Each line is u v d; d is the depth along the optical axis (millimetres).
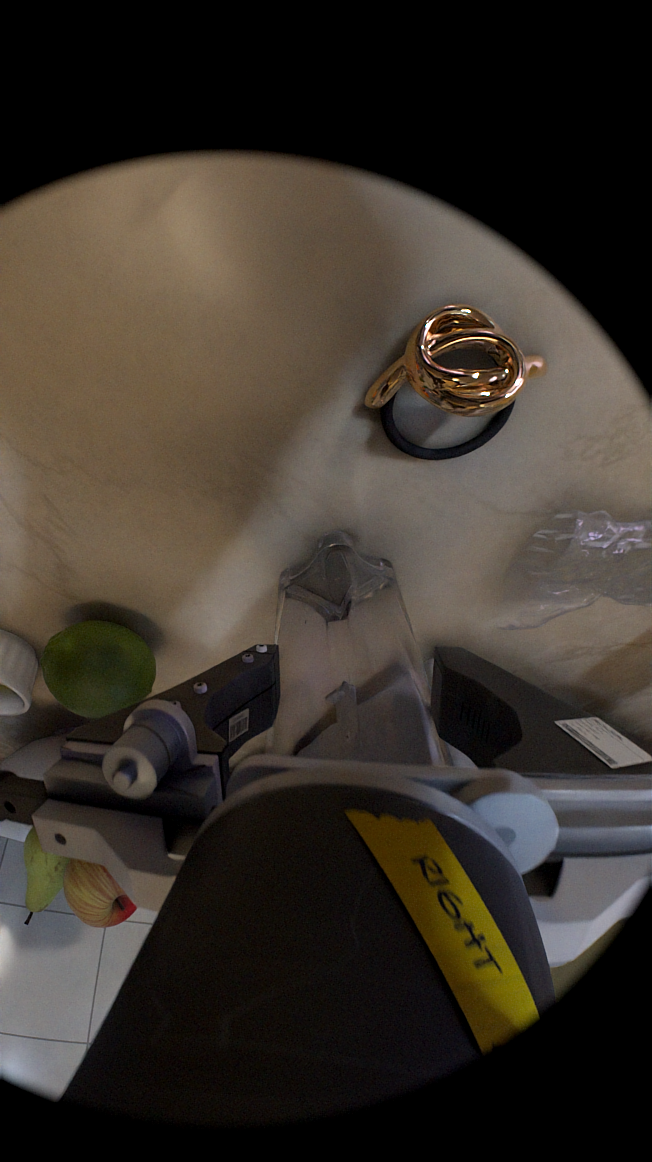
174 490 192
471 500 184
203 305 131
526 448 160
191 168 97
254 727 148
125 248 117
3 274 122
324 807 52
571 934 53
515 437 157
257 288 125
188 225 111
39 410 164
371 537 206
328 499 191
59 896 523
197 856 57
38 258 119
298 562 224
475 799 56
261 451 174
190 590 248
